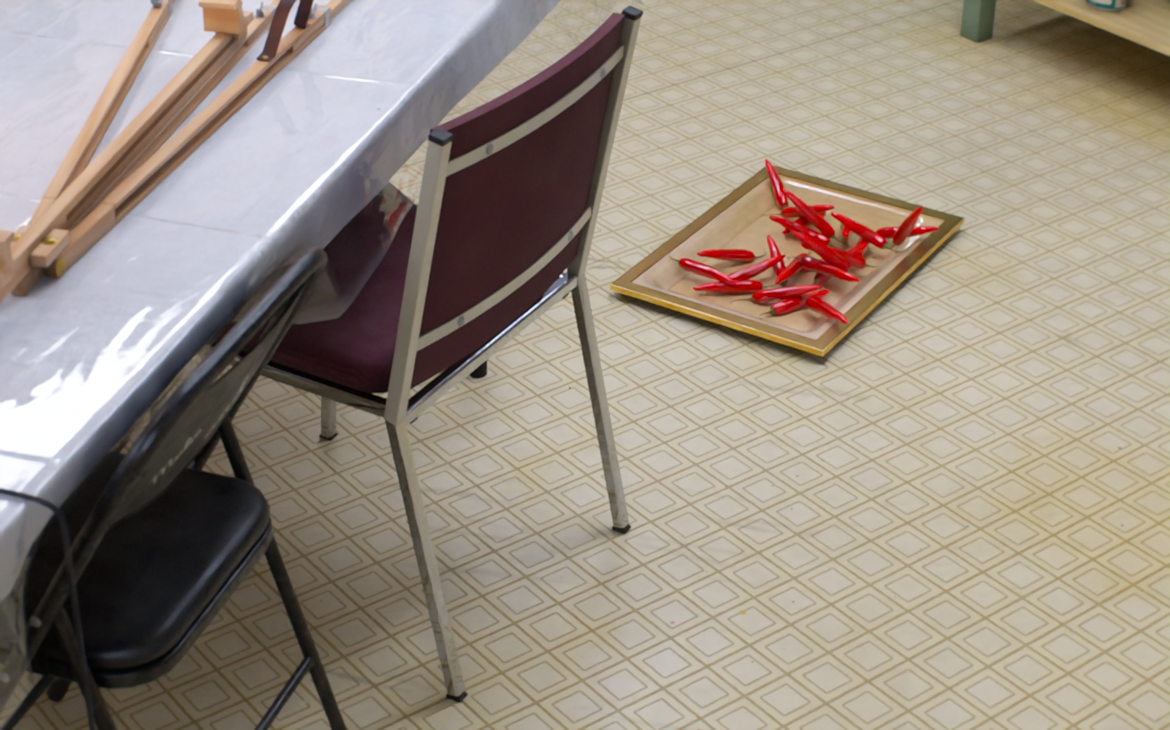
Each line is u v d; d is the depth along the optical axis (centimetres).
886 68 465.4
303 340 268.0
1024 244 393.1
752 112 443.6
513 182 256.2
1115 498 320.6
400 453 262.3
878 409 342.2
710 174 417.3
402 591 298.6
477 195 250.2
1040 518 315.8
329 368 266.0
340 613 294.0
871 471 326.5
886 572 303.8
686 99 449.0
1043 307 372.3
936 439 334.6
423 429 335.4
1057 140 433.8
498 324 271.8
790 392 346.4
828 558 306.6
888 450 331.7
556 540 309.8
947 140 432.9
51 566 223.9
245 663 284.2
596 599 297.6
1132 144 432.8
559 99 257.3
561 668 284.2
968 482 324.1
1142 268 385.6
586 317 296.9
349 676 282.2
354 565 303.8
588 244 291.6
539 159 259.7
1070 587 300.9
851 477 325.0
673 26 485.1
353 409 340.3
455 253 252.8
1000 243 393.4
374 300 275.8
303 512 315.2
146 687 279.4
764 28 484.8
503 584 300.4
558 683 281.5
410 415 262.9
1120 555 307.8
